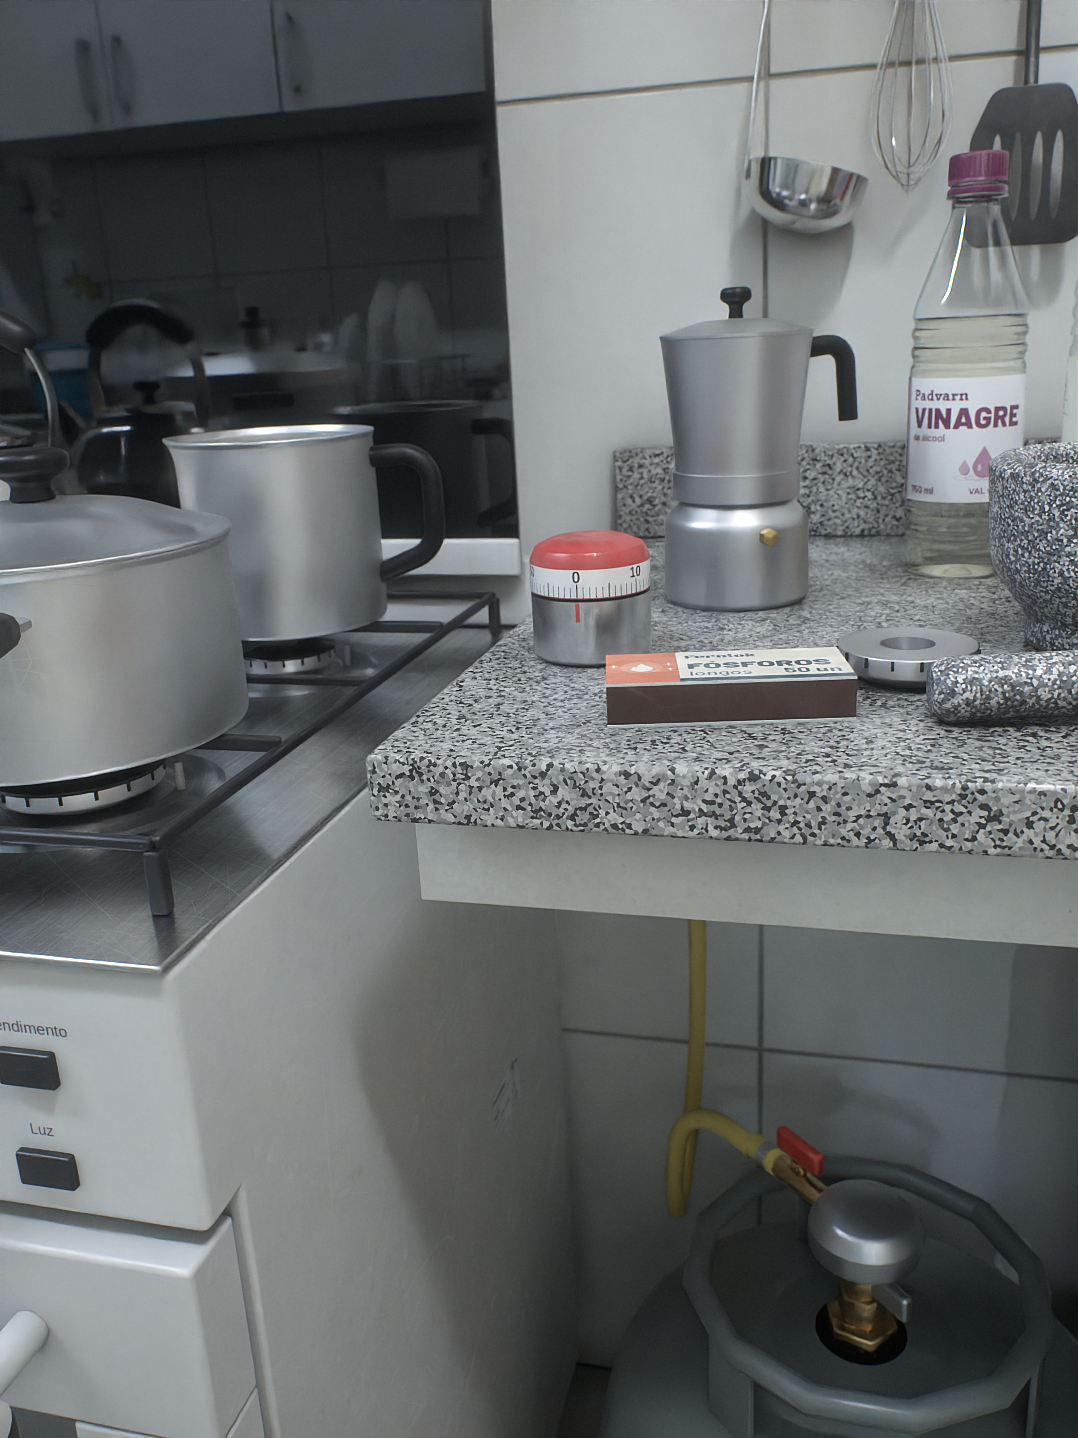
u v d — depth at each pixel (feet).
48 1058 1.588
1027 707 1.620
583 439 3.274
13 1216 1.727
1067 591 1.868
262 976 1.750
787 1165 2.791
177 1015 1.539
